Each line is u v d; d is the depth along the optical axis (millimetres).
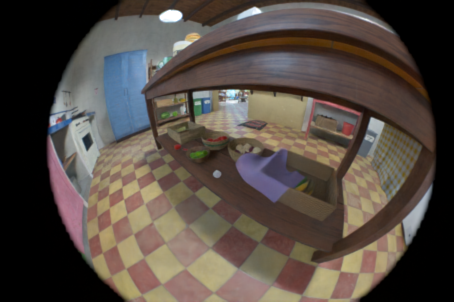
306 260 336
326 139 1913
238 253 421
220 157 907
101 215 305
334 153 1406
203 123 2421
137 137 1711
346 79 106
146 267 205
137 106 1616
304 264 316
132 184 722
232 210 679
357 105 444
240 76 222
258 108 2715
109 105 1046
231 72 230
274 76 181
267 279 276
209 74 271
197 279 253
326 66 117
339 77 112
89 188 407
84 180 387
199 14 1378
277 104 2377
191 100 1496
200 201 721
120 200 528
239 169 682
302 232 370
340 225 346
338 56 94
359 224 412
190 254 378
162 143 1093
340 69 104
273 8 1103
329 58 106
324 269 244
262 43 149
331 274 193
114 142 1485
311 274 246
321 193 552
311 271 263
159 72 368
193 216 606
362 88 93
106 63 568
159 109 2394
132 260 193
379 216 117
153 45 1383
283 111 2363
